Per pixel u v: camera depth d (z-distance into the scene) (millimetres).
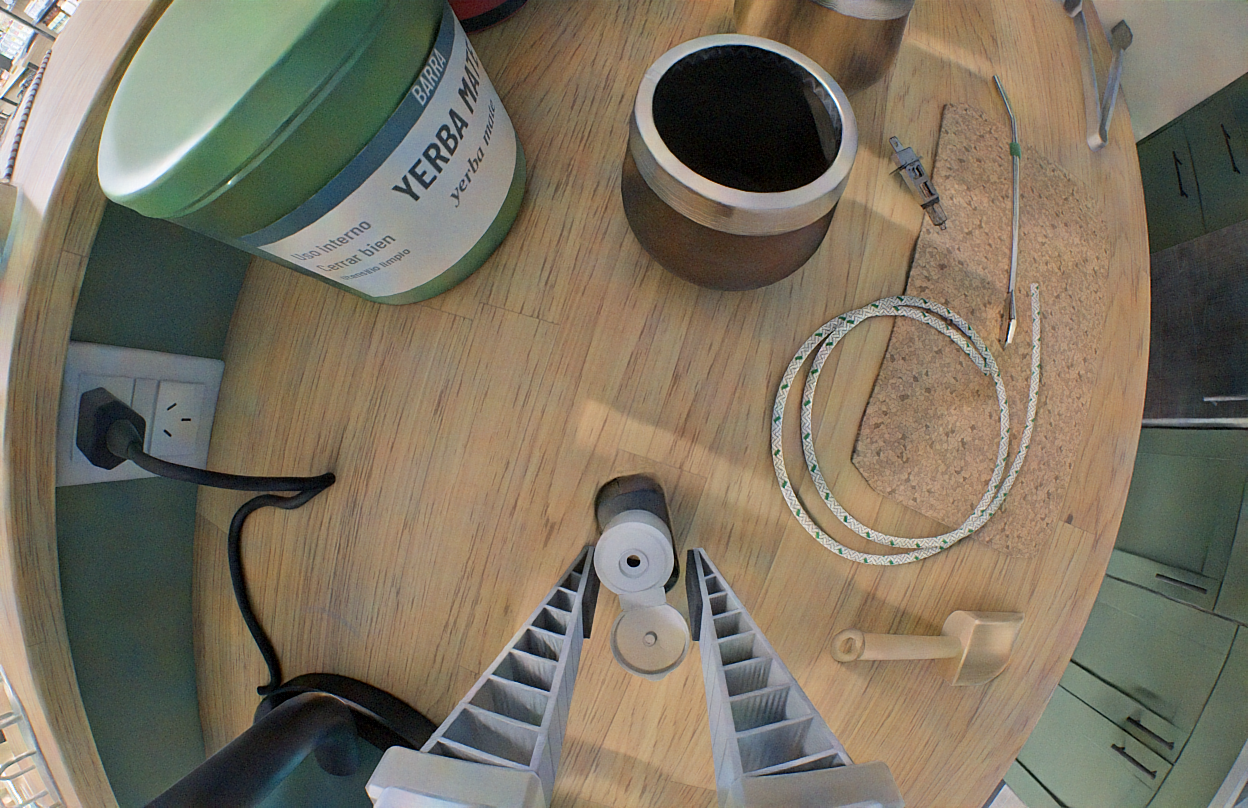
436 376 217
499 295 214
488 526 214
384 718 198
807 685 198
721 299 203
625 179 154
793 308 200
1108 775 455
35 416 100
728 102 157
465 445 215
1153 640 520
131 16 80
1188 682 363
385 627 220
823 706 197
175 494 216
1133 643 580
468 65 130
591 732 209
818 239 148
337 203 118
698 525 204
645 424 207
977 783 183
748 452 202
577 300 210
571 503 210
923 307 187
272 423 228
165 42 74
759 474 201
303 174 99
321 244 133
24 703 95
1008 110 179
